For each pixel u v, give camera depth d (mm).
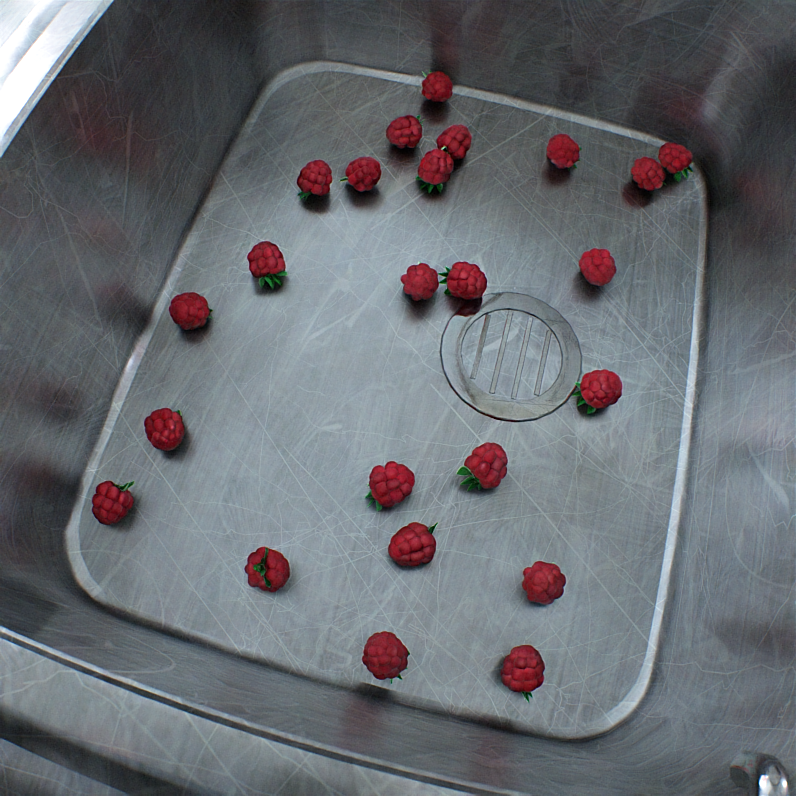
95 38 290
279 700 242
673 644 338
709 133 447
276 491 382
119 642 255
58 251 313
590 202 458
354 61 494
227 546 370
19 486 323
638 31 408
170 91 370
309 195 454
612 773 251
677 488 386
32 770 178
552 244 444
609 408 404
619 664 351
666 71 429
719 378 379
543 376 410
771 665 245
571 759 272
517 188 460
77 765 178
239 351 412
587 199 459
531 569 350
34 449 330
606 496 384
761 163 381
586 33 422
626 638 356
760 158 384
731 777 167
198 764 176
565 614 361
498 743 278
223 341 414
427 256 438
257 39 452
